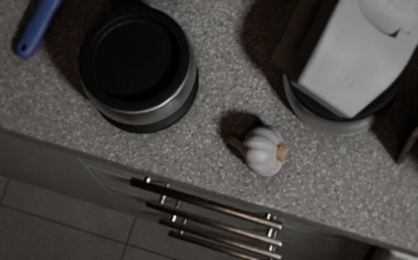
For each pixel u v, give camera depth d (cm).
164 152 102.3
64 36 107.1
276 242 123.7
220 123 102.7
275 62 77.0
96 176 145.7
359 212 98.7
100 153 102.8
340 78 70.9
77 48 106.5
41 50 106.8
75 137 103.6
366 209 98.7
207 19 106.2
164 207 126.3
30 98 105.3
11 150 146.0
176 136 102.7
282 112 102.4
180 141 102.5
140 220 193.2
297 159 100.8
